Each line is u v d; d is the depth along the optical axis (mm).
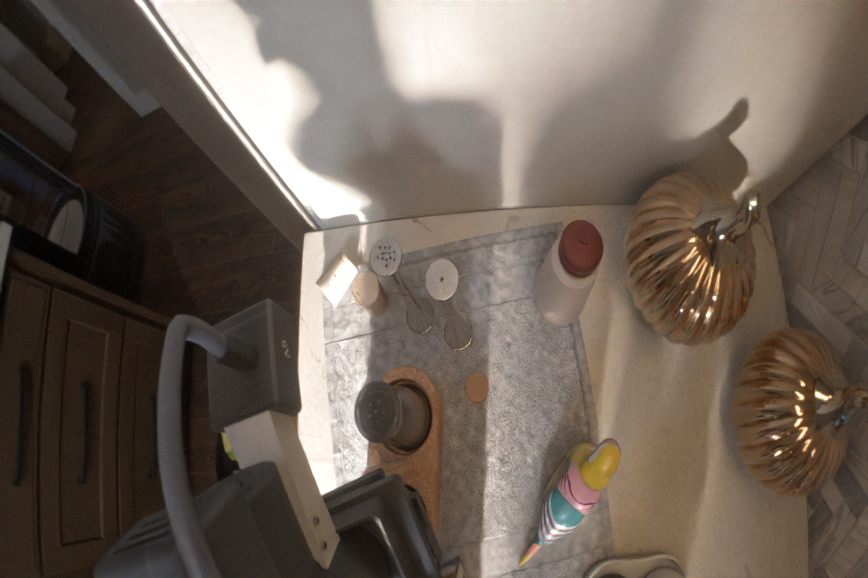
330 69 228
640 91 270
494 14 208
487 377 389
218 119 293
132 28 181
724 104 275
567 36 225
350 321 397
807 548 361
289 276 1366
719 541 366
